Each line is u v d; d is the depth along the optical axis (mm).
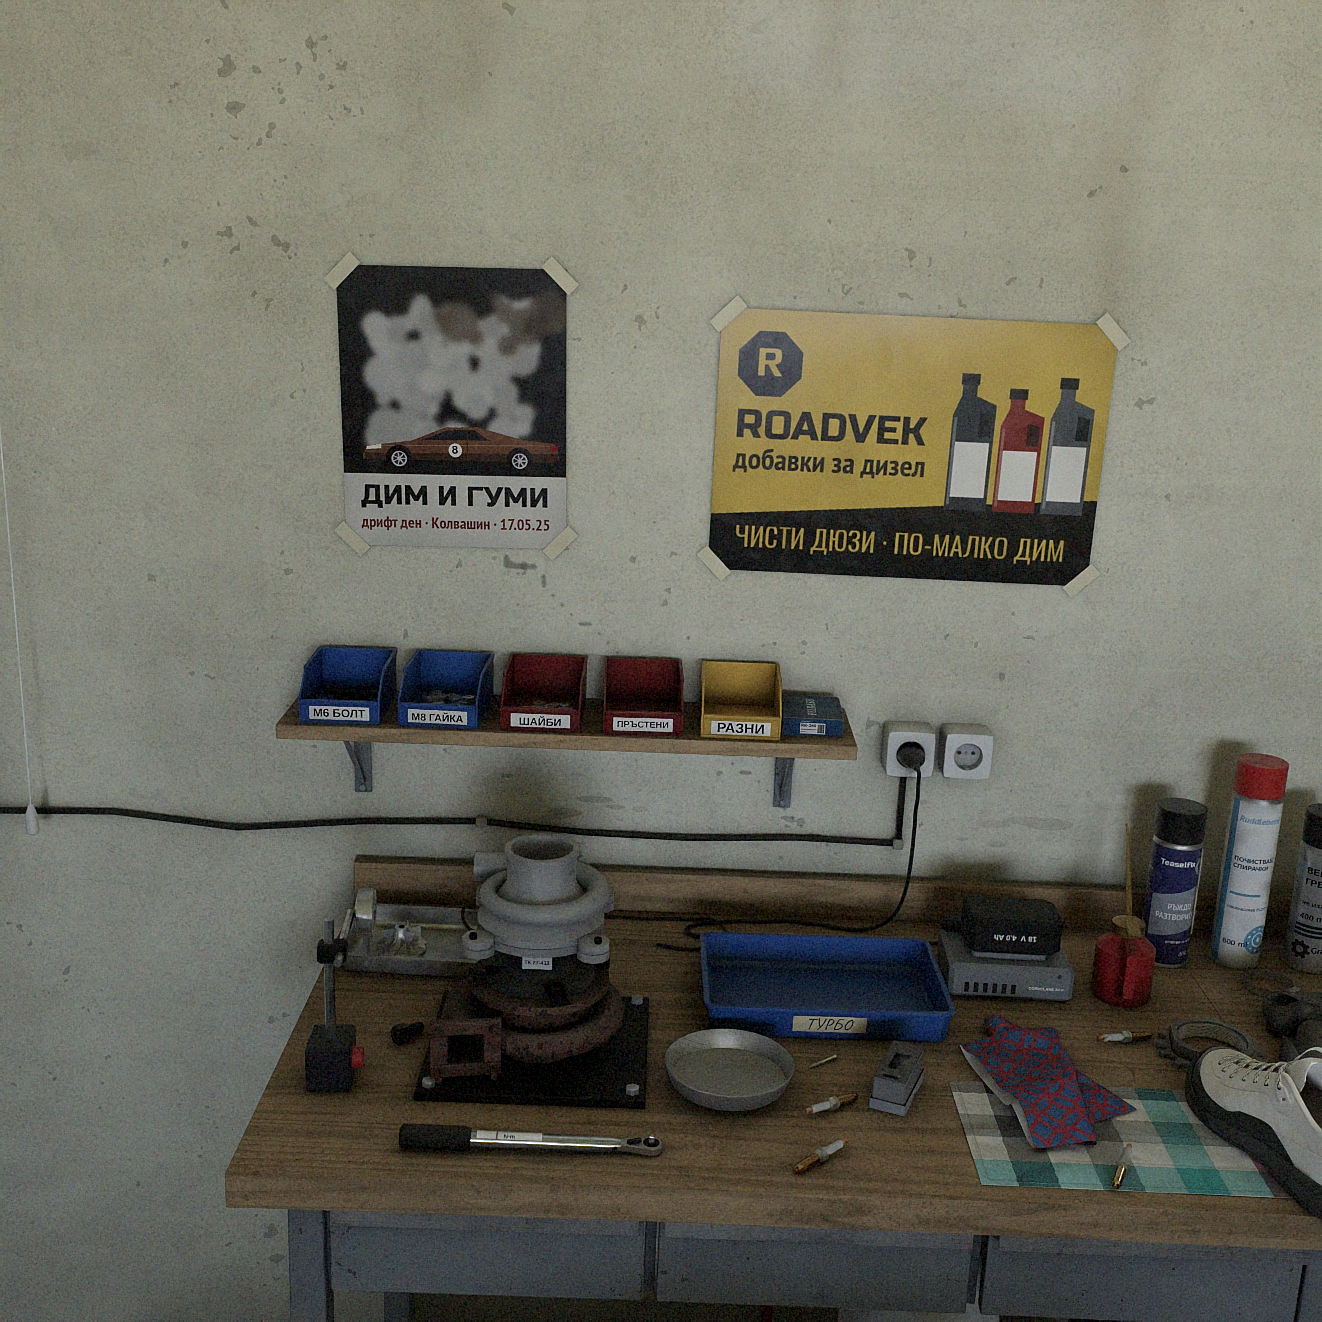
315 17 1952
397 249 2028
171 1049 2353
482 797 2238
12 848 2265
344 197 2011
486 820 2233
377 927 2161
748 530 2123
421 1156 1651
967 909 2042
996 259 2025
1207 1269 1679
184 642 2177
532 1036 1769
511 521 2122
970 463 2095
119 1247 2450
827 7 1944
